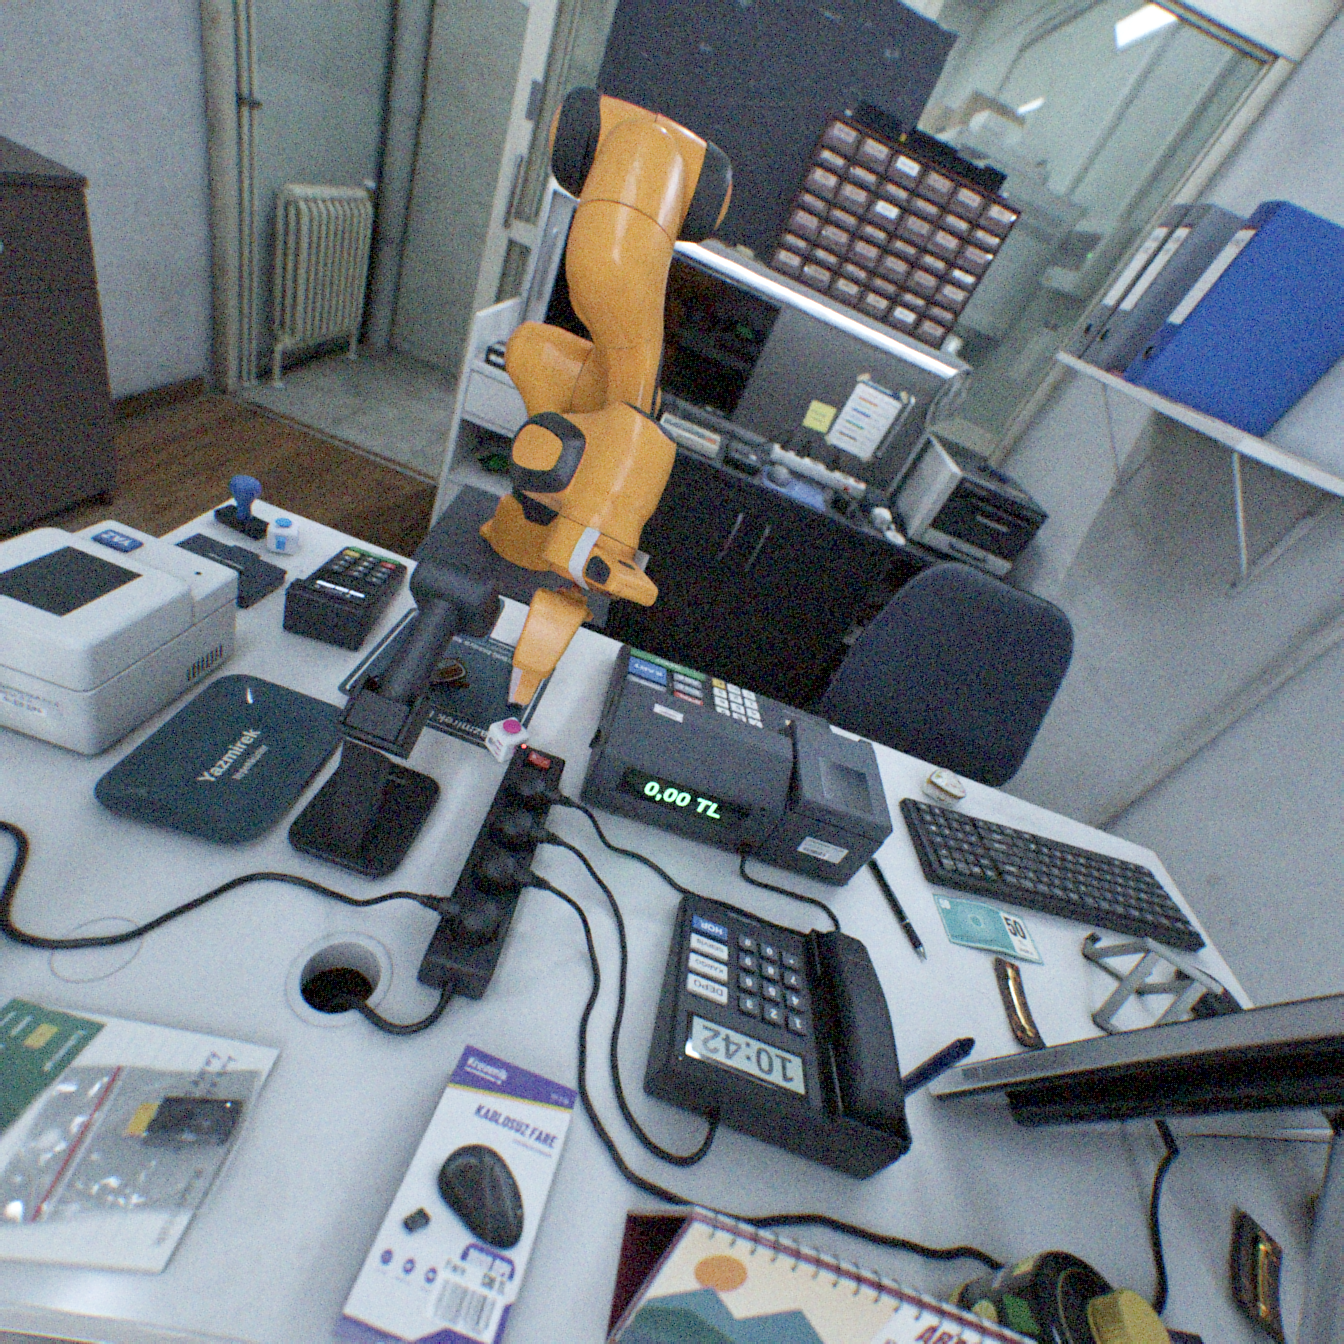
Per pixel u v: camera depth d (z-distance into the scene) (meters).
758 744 0.743
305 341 2.830
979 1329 0.390
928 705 1.316
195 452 2.217
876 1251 0.512
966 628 1.260
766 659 2.170
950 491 1.899
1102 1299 0.417
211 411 2.442
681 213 0.812
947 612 1.246
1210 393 1.378
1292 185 1.647
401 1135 0.456
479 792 0.694
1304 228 1.230
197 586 0.615
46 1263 0.369
